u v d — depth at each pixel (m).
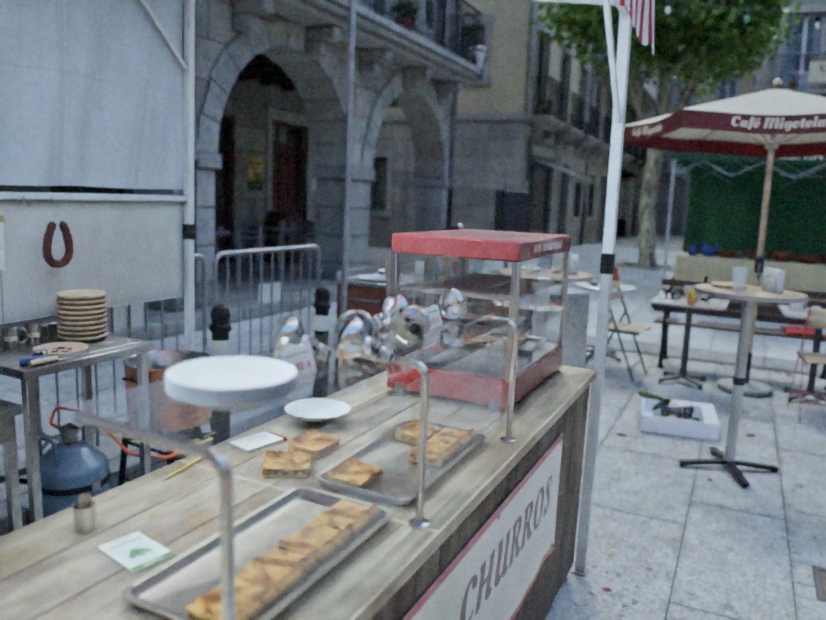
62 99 2.811
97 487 2.709
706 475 3.884
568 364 5.168
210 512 1.332
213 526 1.276
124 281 3.238
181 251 3.553
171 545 1.198
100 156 3.040
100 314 2.917
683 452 4.248
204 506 1.356
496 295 2.085
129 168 3.162
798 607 2.578
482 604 1.649
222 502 0.789
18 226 2.721
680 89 16.710
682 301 5.816
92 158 3.012
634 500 3.525
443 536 1.314
